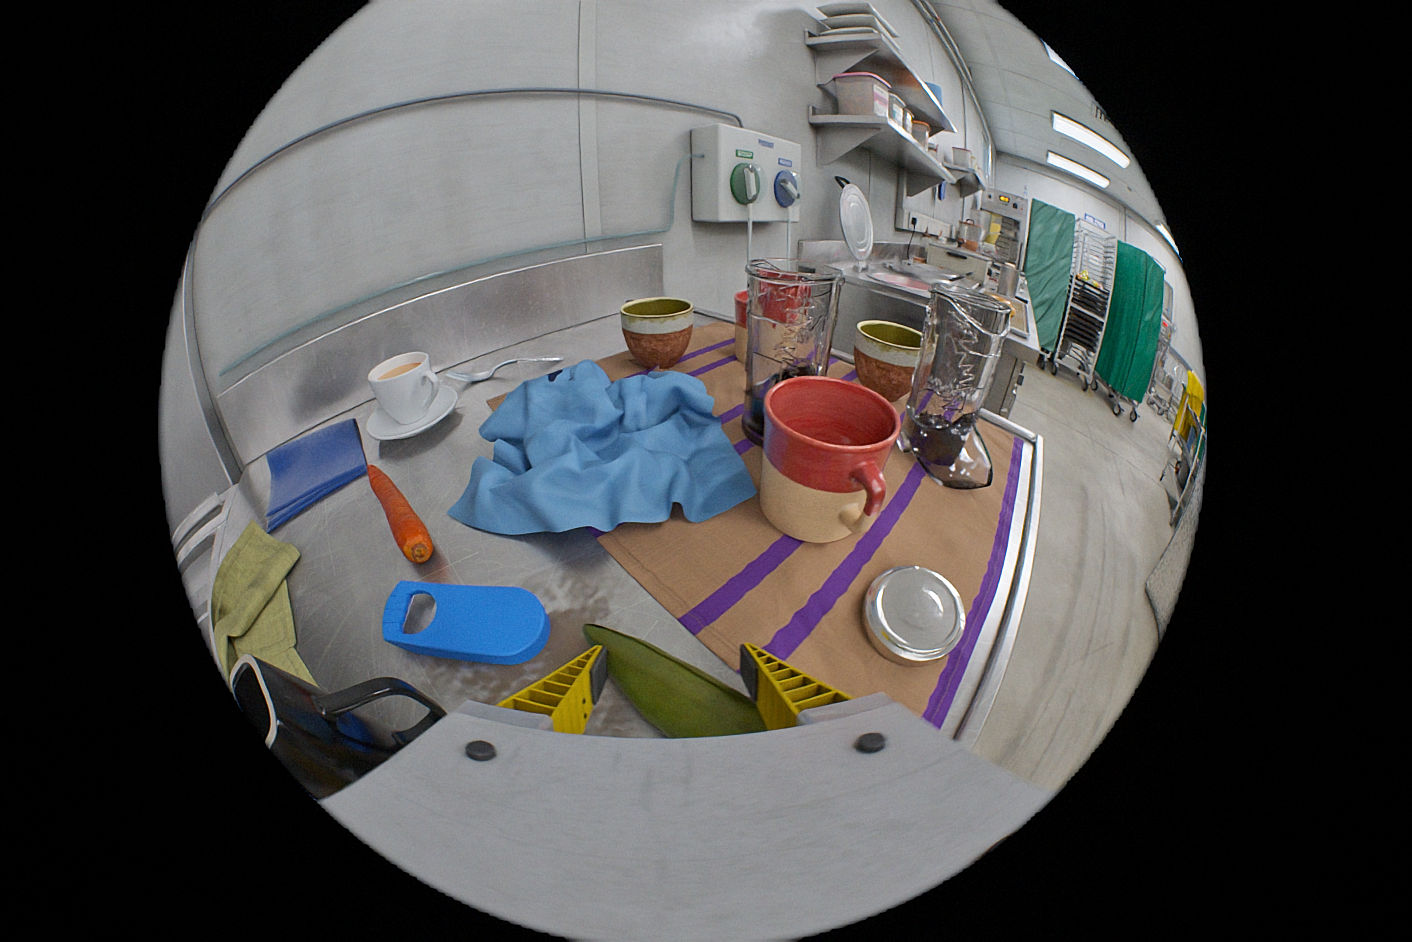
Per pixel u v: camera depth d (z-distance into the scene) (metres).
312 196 0.269
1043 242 2.336
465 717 0.059
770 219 0.781
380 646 0.158
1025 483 0.268
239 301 0.234
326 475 0.283
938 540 0.229
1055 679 0.627
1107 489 1.312
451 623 0.171
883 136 0.824
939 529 0.238
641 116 0.557
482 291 0.508
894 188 1.360
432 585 0.191
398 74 0.258
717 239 0.814
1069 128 1.419
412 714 0.128
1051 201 3.511
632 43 0.460
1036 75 0.993
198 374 0.183
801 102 0.790
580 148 0.520
